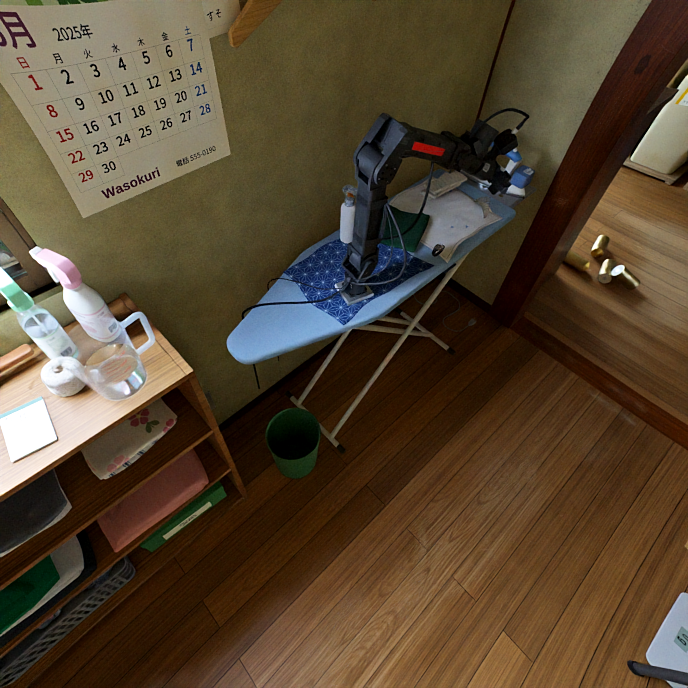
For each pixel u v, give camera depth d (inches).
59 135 29.78
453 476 68.23
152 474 42.20
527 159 64.76
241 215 45.67
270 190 46.37
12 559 37.86
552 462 70.08
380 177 36.07
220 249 46.54
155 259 41.60
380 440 71.27
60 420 33.64
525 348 83.01
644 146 114.56
